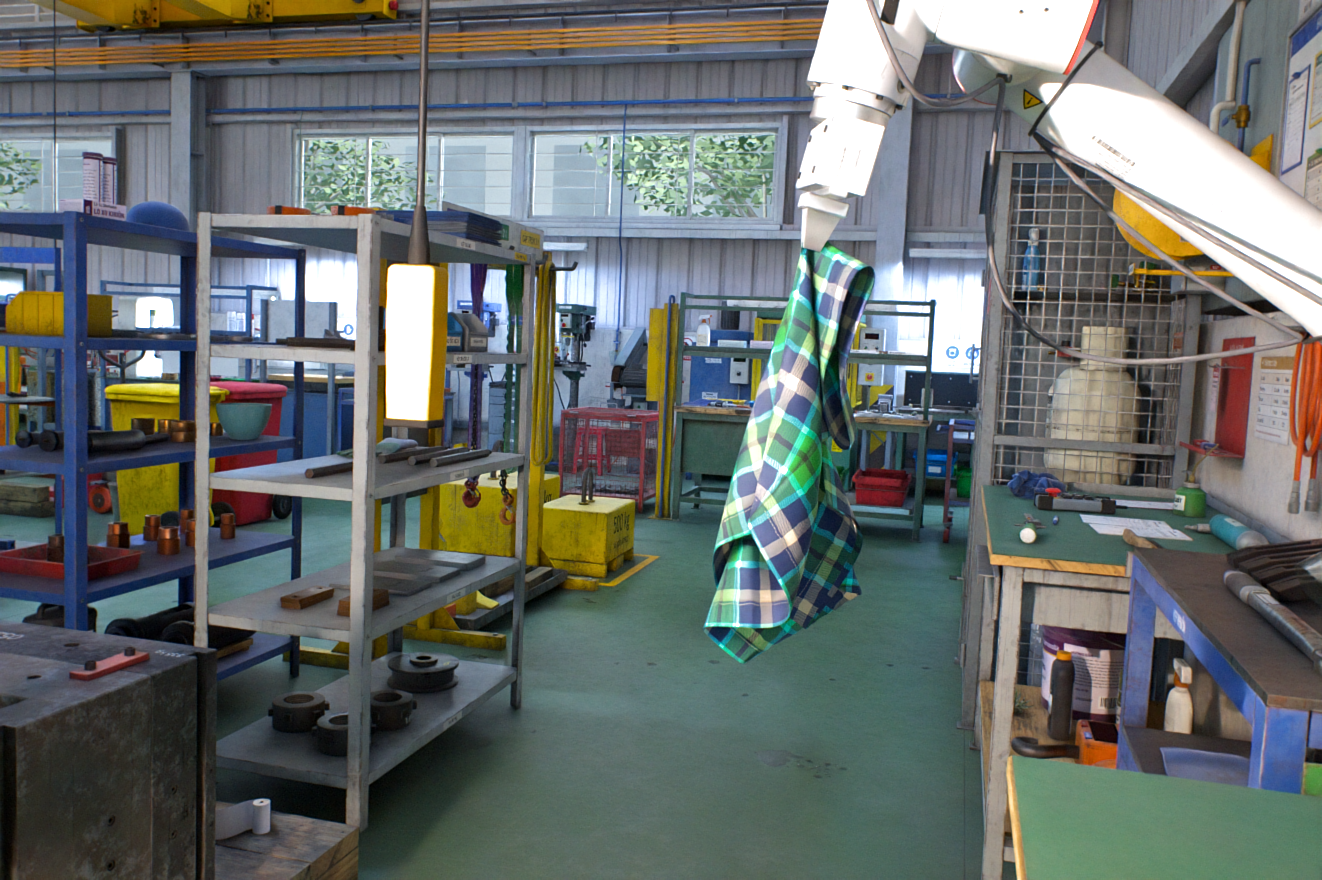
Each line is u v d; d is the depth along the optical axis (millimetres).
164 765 1885
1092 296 3526
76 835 1702
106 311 3169
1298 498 2266
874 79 795
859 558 6731
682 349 7780
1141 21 6636
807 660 4452
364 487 2666
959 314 10373
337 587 3156
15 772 1583
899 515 7439
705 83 10861
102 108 12889
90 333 3117
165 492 6249
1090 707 3121
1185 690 2803
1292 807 1011
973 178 10226
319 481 2782
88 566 3101
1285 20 2750
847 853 2746
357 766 2726
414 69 11718
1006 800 2335
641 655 4421
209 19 11833
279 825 2438
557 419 11366
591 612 5092
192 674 1940
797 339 830
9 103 13225
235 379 8934
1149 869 874
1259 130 2933
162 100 12622
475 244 3170
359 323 2639
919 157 10350
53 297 3062
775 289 10811
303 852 2317
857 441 10269
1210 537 2621
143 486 6287
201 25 12080
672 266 11083
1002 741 2328
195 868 1982
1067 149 899
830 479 839
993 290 3589
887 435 9654
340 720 2976
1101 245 3892
